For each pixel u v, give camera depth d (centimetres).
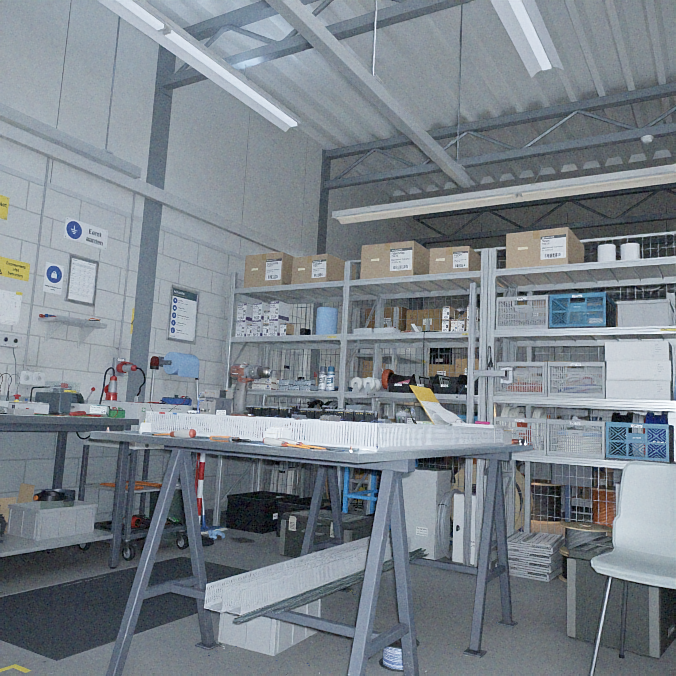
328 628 212.3
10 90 409.4
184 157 542.8
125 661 229.0
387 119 654.5
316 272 528.3
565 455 409.1
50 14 435.5
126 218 487.7
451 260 469.6
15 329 408.6
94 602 317.8
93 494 456.3
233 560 424.0
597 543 323.3
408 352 589.7
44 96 430.2
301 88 601.1
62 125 441.6
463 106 620.0
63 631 275.4
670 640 298.0
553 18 492.7
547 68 428.9
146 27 407.3
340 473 489.7
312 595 241.4
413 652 216.8
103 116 471.5
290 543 442.0
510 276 466.6
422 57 539.5
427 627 306.8
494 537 469.2
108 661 246.7
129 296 488.5
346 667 252.8
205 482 555.6
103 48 472.9
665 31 501.6
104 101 472.6
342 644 278.1
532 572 423.7
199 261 555.6
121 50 487.3
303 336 523.1
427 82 595.3
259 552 452.2
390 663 254.0
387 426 200.7
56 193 436.3
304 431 207.5
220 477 546.5
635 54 534.3
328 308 523.8
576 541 411.3
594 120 652.0
